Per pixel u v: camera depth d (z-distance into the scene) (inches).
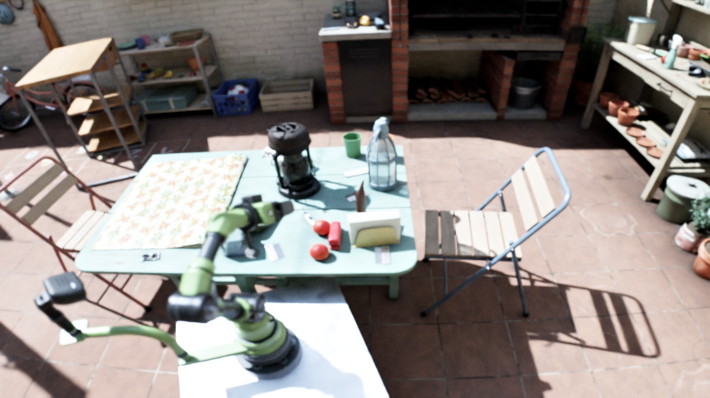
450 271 81.86
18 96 148.57
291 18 138.53
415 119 135.80
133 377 65.22
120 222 56.57
